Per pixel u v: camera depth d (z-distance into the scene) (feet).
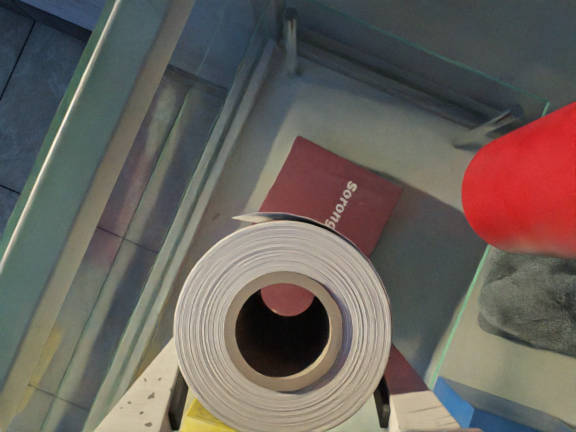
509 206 0.482
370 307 0.356
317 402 0.354
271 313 0.596
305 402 0.354
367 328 0.356
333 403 0.354
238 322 0.372
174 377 0.369
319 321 0.466
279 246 0.356
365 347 0.355
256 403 0.354
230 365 0.354
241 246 0.356
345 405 0.354
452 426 0.332
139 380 0.365
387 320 0.356
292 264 0.356
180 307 0.355
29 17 3.200
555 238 0.431
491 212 0.530
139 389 0.356
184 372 0.354
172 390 0.361
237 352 0.353
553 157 0.392
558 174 0.383
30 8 2.963
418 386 0.367
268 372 0.363
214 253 0.356
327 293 0.354
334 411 0.354
